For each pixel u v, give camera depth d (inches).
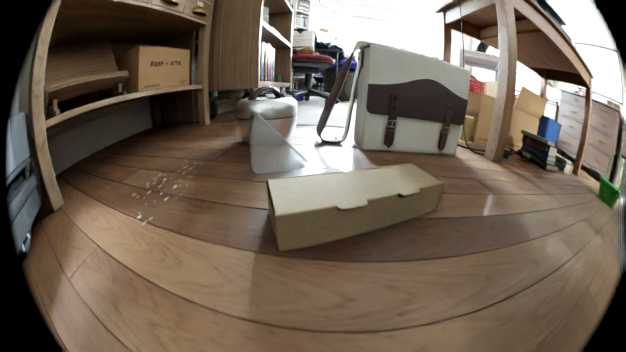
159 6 13.38
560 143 45.71
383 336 4.60
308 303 5.85
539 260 5.75
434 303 5.52
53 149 8.01
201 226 8.88
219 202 11.09
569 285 2.91
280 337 4.52
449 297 5.63
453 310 5.03
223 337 4.10
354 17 165.86
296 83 147.41
